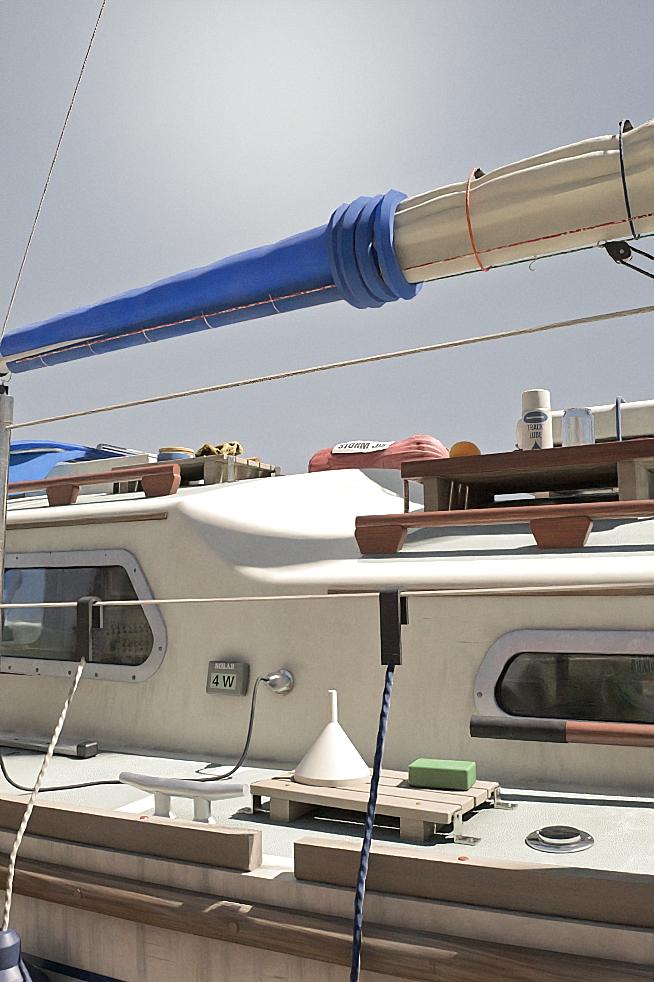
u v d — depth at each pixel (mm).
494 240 2317
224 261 2827
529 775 1215
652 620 1190
